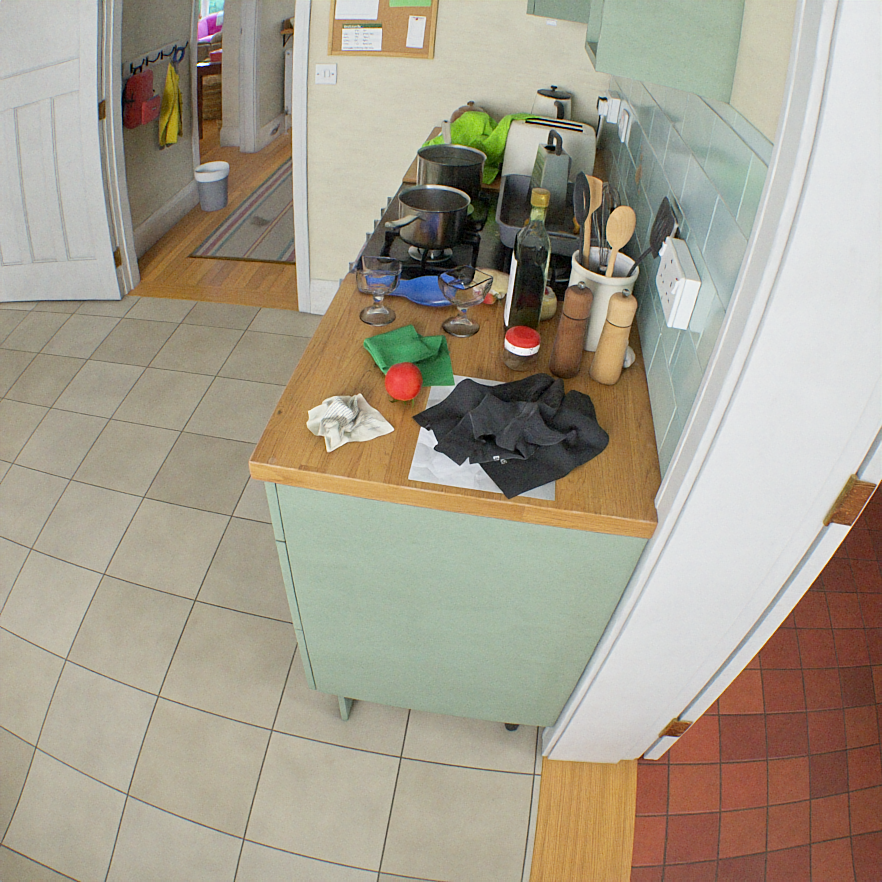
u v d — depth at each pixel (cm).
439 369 113.8
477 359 117.2
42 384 240.3
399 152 236.8
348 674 135.9
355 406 102.5
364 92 221.3
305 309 288.8
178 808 127.7
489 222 164.3
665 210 100.3
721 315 78.4
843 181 52.1
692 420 82.3
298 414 102.8
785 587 97.6
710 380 77.2
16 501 192.5
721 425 75.5
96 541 186.3
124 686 151.3
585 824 136.0
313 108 227.2
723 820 134.3
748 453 77.0
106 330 271.5
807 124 49.9
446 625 116.4
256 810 132.1
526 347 112.1
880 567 200.8
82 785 124.3
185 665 160.1
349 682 138.7
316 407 99.7
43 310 283.0
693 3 68.1
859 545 208.9
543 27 196.2
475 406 104.6
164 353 260.9
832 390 68.8
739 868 121.5
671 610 100.6
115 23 202.8
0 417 222.8
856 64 43.0
